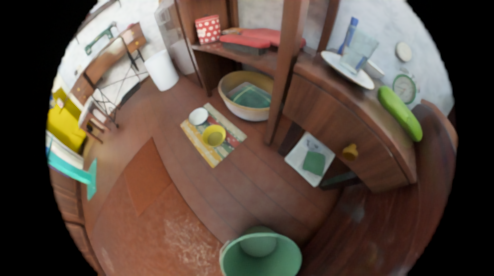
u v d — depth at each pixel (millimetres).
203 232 388
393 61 134
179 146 595
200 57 506
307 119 250
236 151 581
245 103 648
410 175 71
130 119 726
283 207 452
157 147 591
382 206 135
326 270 123
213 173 528
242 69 846
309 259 210
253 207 456
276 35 307
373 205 170
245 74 727
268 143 567
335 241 198
